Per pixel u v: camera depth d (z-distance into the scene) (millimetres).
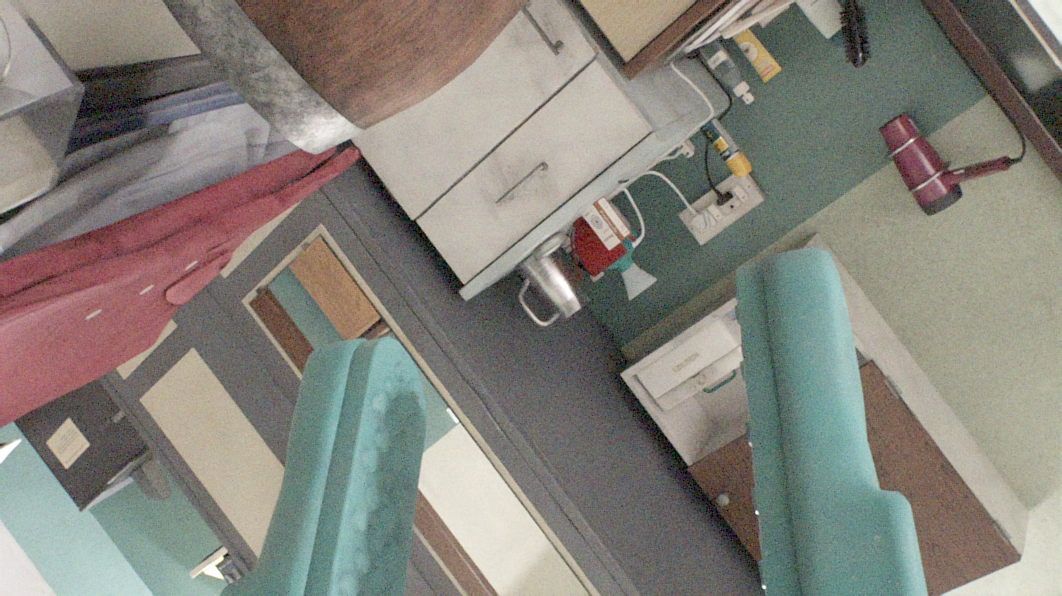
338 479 131
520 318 2431
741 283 130
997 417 2336
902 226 2293
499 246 2204
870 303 2366
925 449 2215
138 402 2682
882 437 2246
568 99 2038
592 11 1963
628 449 2456
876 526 104
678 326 2568
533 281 2313
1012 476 2363
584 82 2013
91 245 528
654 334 2624
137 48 577
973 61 2091
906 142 2130
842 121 2277
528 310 2299
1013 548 2211
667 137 2002
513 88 2079
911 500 2263
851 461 110
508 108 2097
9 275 494
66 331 646
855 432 113
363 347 145
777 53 2289
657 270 2566
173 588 3717
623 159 2013
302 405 141
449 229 2242
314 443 136
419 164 2223
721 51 2158
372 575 131
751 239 2444
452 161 2188
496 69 2081
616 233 2184
